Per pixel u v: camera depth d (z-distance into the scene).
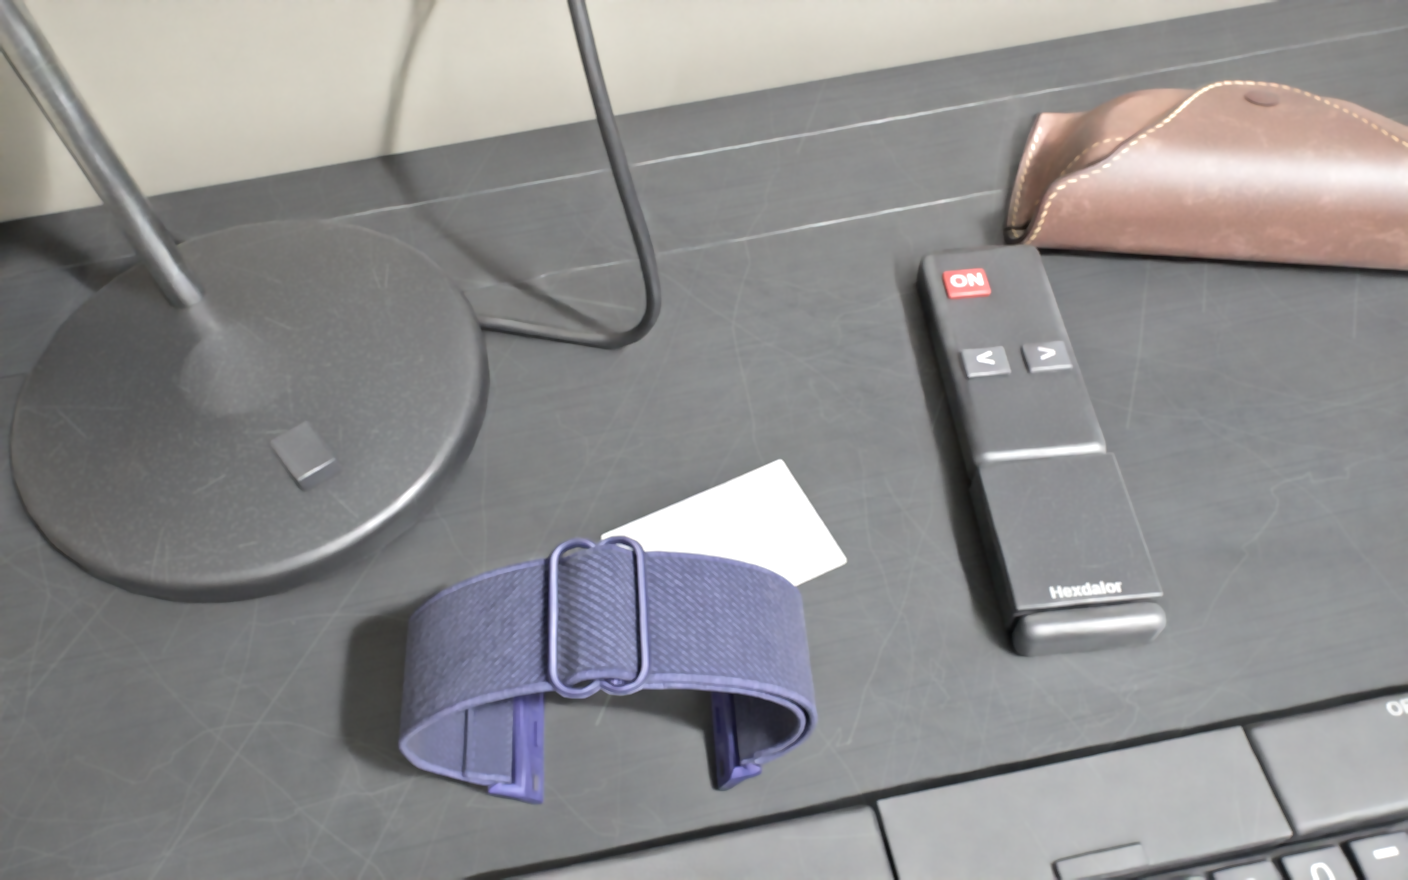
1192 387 0.402
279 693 0.347
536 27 0.447
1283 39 0.505
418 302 0.409
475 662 0.266
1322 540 0.368
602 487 0.385
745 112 0.487
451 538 0.376
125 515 0.362
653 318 0.390
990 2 0.488
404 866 0.318
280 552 0.355
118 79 0.424
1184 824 0.301
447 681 0.268
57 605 0.365
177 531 0.359
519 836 0.322
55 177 0.454
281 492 0.364
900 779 0.328
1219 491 0.379
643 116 0.487
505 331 0.424
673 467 0.389
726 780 0.322
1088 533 0.351
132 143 0.449
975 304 0.402
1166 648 0.349
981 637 0.352
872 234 0.446
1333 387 0.401
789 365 0.412
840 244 0.444
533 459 0.392
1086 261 0.436
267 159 0.470
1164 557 0.366
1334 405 0.397
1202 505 0.376
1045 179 0.441
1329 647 0.348
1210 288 0.427
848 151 0.472
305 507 0.362
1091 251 0.439
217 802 0.329
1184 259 0.435
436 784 0.331
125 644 0.357
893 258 0.439
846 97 0.491
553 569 0.268
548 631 0.259
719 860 0.299
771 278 0.435
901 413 0.399
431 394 0.386
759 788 0.328
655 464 0.390
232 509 0.361
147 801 0.330
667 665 0.258
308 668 0.352
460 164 0.473
